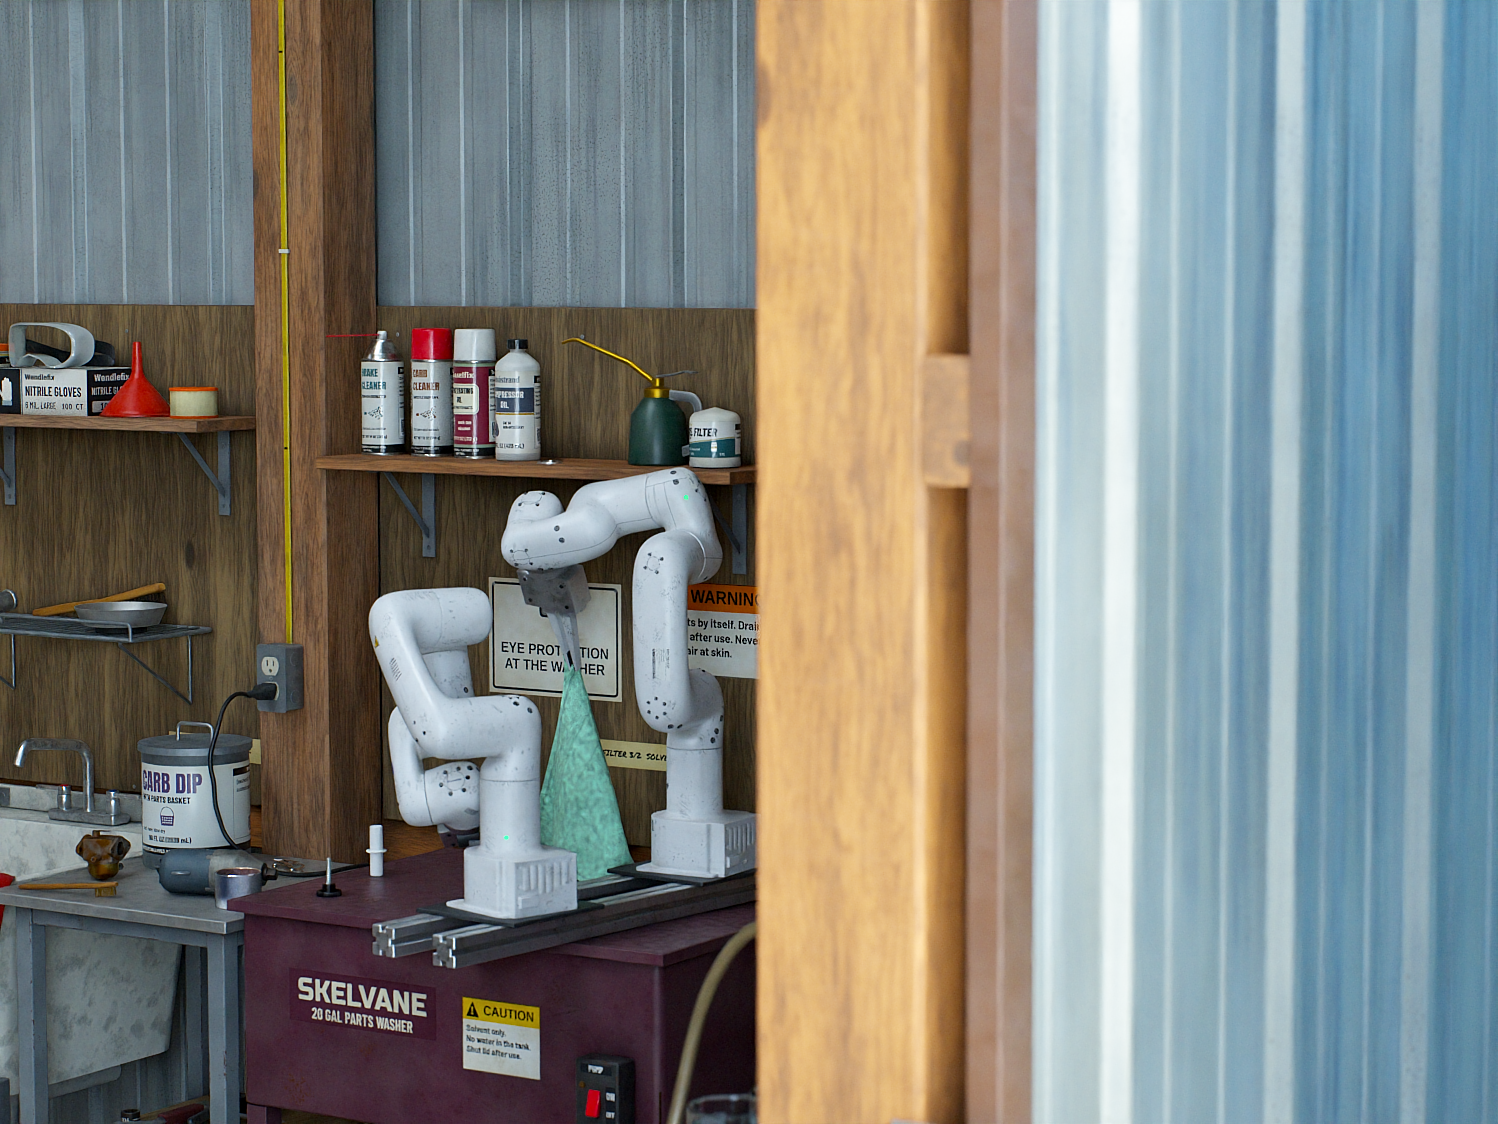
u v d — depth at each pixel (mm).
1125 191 2538
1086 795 2553
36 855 5813
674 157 5210
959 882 2476
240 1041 5822
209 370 5656
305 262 5371
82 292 5878
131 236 5798
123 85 5783
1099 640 2560
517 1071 4669
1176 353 2644
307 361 5384
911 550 2412
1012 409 2374
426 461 5218
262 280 5420
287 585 5429
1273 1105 2859
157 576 5749
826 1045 2480
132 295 5806
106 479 5794
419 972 4747
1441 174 3053
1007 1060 2411
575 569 4979
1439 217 3054
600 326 5236
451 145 5425
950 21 2408
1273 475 2814
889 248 2404
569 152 5310
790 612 2469
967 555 2464
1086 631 2541
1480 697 3250
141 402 5587
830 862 2466
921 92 2384
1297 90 2788
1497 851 3308
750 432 5107
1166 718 2664
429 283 5468
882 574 2426
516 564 4895
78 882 5247
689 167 5215
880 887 2446
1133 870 2583
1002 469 2368
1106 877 2581
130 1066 5934
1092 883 2568
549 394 5296
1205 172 2680
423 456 5324
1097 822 2570
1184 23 2630
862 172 2411
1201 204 2677
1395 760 3074
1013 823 2403
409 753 4709
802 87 2432
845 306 2426
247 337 5608
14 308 5877
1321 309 2886
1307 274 2810
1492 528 3257
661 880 4824
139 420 5519
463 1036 4714
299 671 5421
